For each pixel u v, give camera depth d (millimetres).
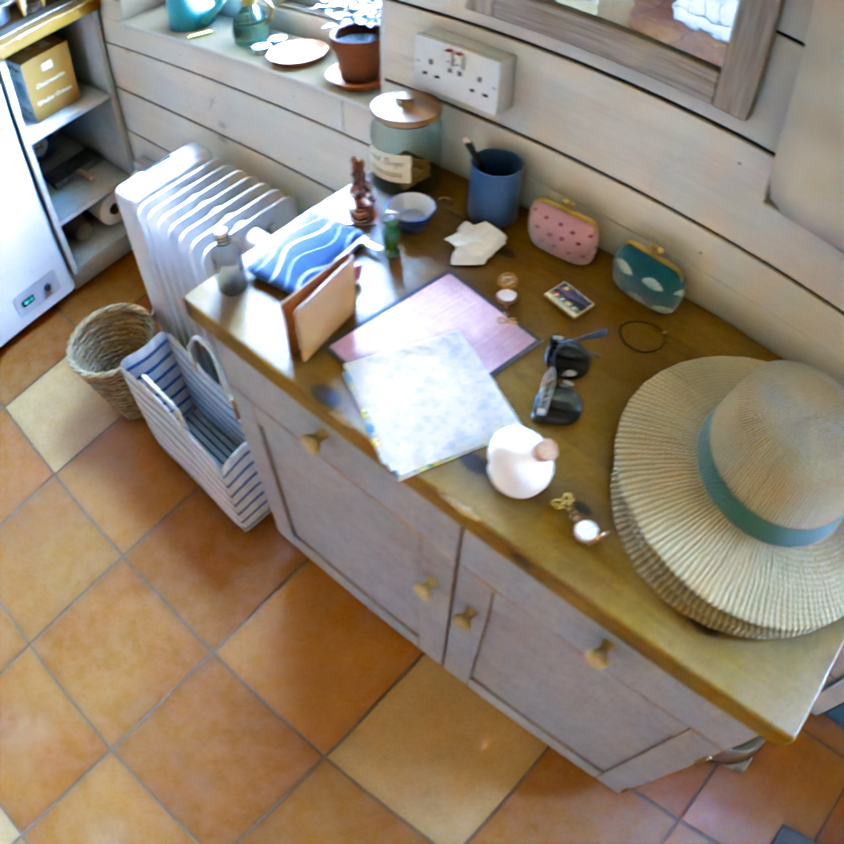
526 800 1256
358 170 954
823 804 1204
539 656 972
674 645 656
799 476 598
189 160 1413
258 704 1358
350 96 1122
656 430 744
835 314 784
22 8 1311
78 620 1434
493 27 848
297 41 1239
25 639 1393
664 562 668
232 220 1311
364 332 877
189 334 1574
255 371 965
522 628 922
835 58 493
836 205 608
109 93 1665
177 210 1327
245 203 1367
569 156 931
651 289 886
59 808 1169
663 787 1262
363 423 802
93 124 1869
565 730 1137
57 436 1722
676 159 810
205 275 1287
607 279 951
